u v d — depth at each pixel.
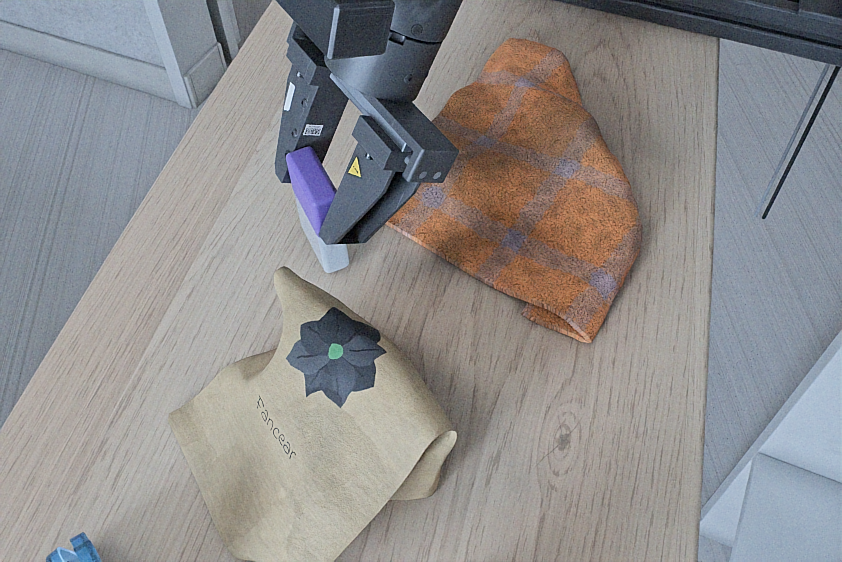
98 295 0.496
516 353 0.463
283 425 0.378
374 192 0.418
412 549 0.394
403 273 0.501
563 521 0.400
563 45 0.642
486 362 0.460
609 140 0.571
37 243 1.642
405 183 0.431
